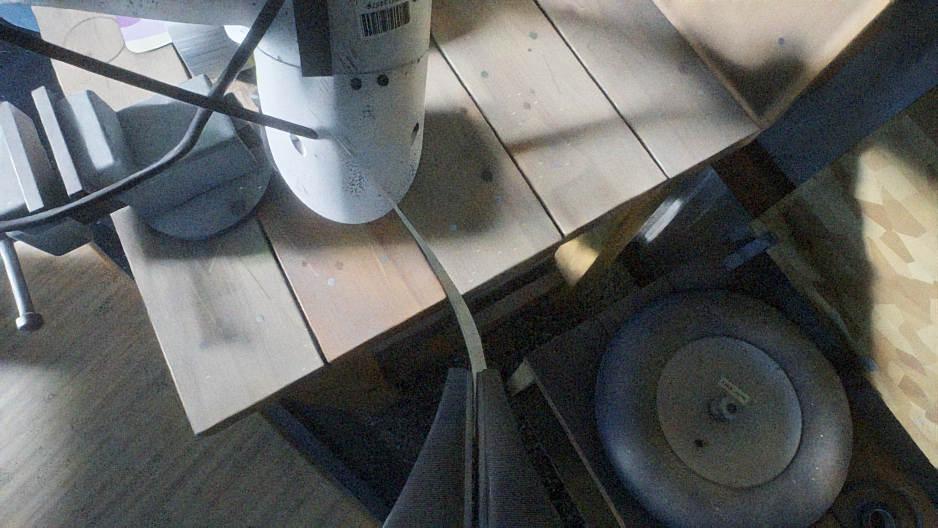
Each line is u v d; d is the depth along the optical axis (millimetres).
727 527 750
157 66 643
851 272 770
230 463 605
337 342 539
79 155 456
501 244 573
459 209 585
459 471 83
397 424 1375
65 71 640
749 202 921
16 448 609
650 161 604
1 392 628
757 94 595
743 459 808
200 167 518
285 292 555
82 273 674
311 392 757
